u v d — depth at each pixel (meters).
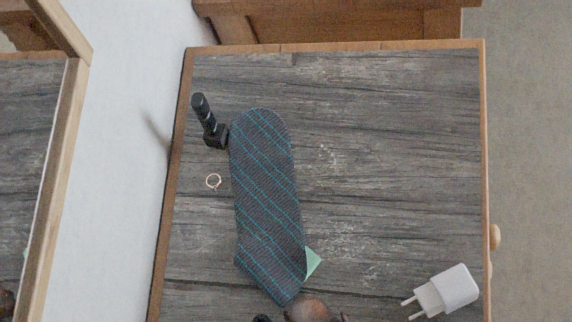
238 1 1.136
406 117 1.016
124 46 0.910
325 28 1.239
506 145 1.883
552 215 1.797
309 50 1.083
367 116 1.026
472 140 0.987
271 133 1.035
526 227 1.797
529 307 1.727
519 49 1.976
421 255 0.942
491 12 2.031
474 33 2.016
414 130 1.007
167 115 1.054
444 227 0.950
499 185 1.847
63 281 0.764
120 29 0.899
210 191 1.024
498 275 1.766
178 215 1.019
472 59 1.031
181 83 1.099
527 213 1.809
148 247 0.986
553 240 1.775
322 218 0.982
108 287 0.867
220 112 1.068
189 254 0.995
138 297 0.954
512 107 1.918
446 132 0.998
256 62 1.088
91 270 0.825
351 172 1.000
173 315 0.968
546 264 1.756
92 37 0.826
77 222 0.793
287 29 1.250
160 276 0.992
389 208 0.972
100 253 0.847
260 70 1.082
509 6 2.028
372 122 1.022
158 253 1.005
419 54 1.048
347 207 0.982
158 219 1.021
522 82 1.939
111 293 0.875
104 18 0.856
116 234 0.889
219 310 0.960
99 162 0.844
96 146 0.837
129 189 0.926
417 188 0.976
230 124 1.045
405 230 0.957
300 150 1.024
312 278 0.955
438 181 0.974
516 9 2.021
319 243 0.970
